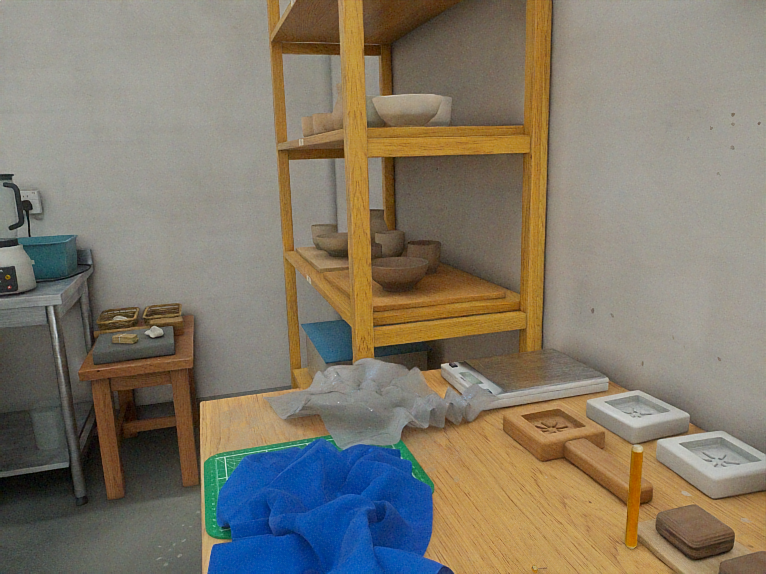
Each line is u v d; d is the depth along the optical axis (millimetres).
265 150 2570
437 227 1571
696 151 738
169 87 2412
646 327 851
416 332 1044
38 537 1895
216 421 827
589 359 987
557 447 692
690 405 784
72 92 2316
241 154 2544
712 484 604
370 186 2147
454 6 1355
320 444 646
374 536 529
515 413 763
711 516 532
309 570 515
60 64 2286
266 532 562
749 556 478
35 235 2377
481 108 1273
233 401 894
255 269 2658
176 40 2386
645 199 830
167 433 2598
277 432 788
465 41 1317
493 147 1017
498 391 848
